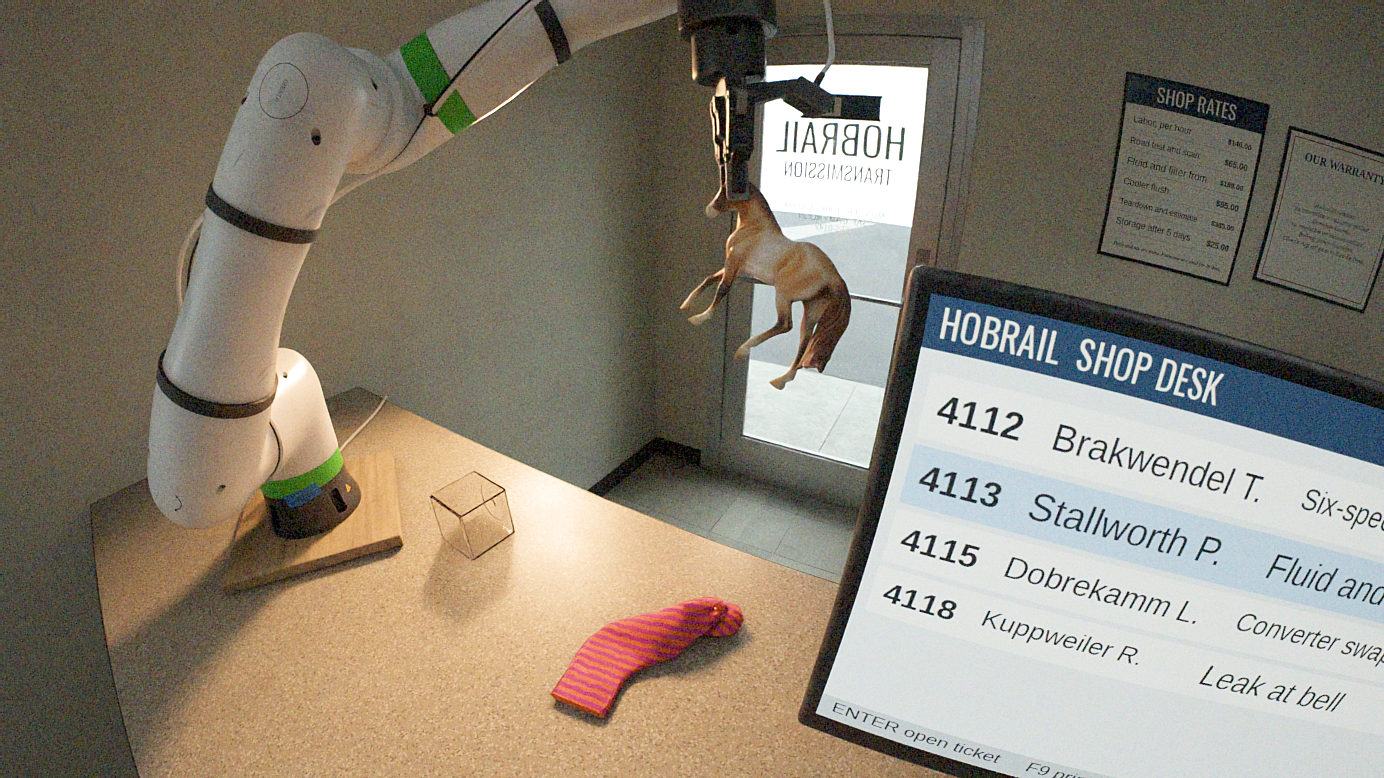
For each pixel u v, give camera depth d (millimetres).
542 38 432
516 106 1286
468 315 1360
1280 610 144
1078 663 200
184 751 268
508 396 1592
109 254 506
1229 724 161
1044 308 180
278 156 266
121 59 424
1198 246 1168
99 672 526
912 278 206
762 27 391
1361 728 120
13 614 392
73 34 344
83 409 507
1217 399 149
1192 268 1203
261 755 294
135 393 594
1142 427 168
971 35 1280
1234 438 148
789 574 599
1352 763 122
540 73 476
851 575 253
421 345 1231
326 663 403
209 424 317
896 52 1428
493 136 1251
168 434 299
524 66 446
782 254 414
